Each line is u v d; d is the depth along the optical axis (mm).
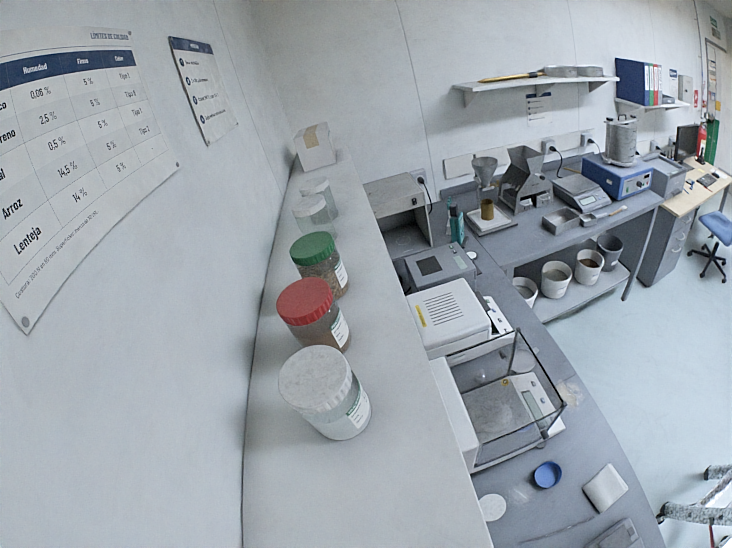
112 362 155
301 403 220
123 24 201
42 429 68
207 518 161
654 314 1467
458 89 1392
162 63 303
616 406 1143
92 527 56
